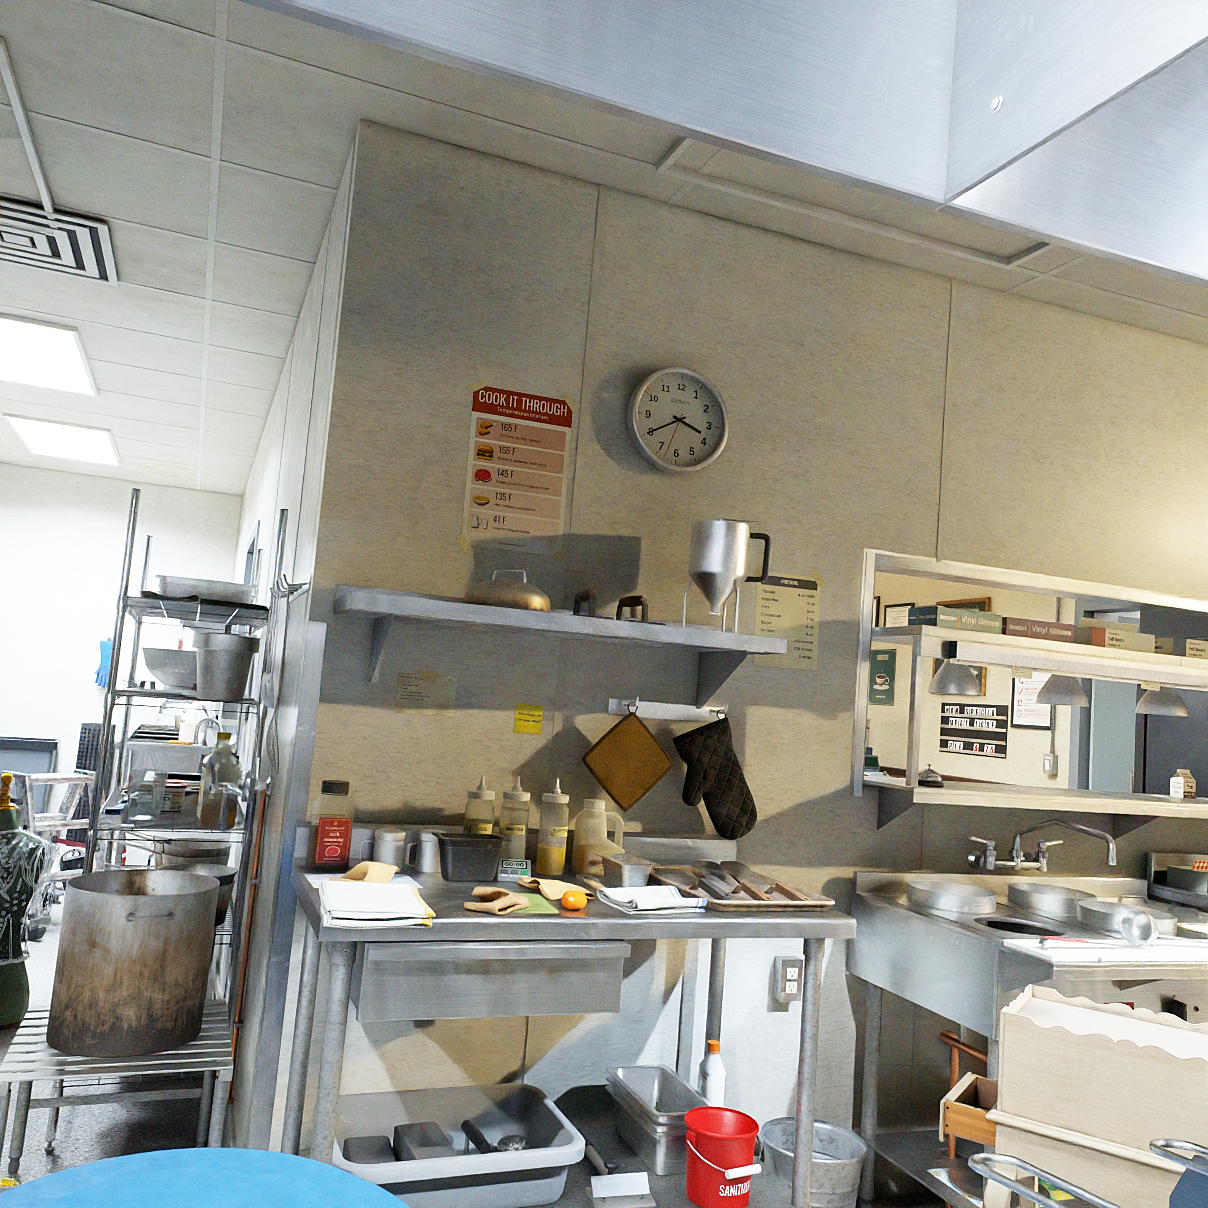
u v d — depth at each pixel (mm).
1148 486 3674
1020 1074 2139
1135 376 3681
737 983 2989
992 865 3240
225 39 2451
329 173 3045
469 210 2830
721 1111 2500
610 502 2932
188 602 3204
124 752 4184
